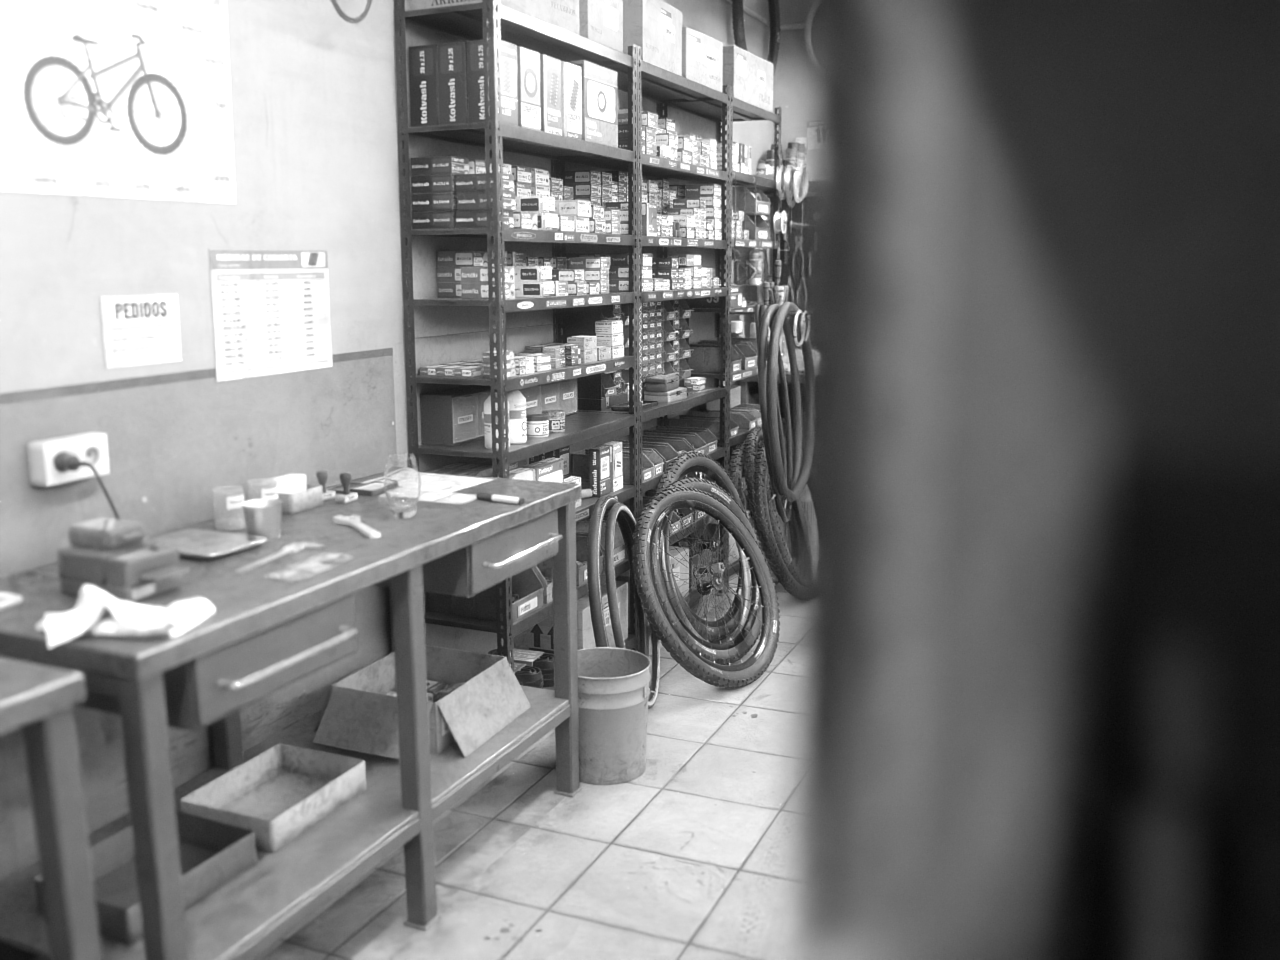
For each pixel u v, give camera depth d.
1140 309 0.339
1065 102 0.338
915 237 0.360
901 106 0.355
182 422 2.566
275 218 2.796
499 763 2.786
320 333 2.977
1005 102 0.345
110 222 2.344
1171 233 0.333
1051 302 0.349
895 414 0.372
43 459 2.187
